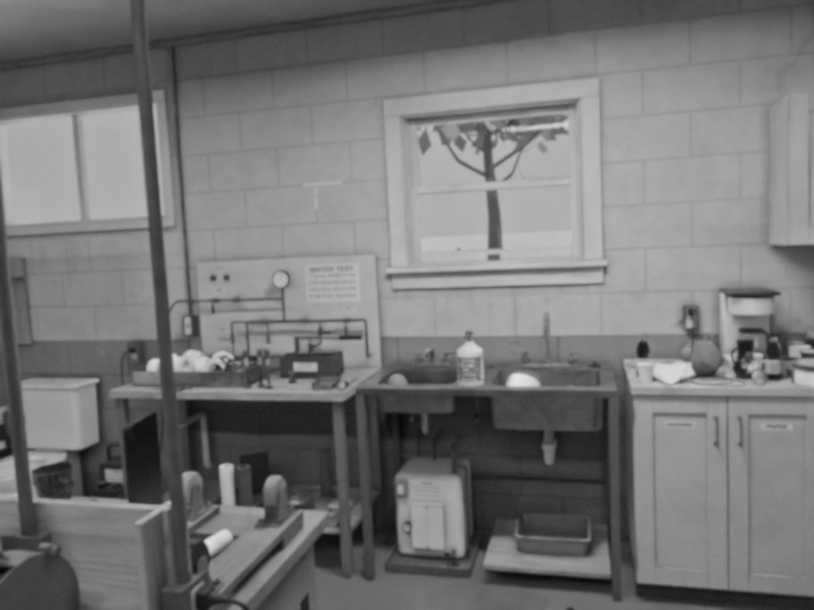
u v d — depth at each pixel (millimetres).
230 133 3675
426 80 3380
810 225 2735
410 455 3595
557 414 2858
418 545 3166
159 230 1017
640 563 2759
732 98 3042
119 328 3974
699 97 3076
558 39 3204
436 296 3476
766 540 2636
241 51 3612
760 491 2624
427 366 3406
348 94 3487
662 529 2731
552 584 2967
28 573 942
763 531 2635
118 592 1098
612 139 3187
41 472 1850
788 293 3063
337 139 3526
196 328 3835
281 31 3541
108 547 1094
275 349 3702
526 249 3372
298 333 3658
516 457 3452
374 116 3464
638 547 2754
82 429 3896
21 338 4138
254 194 3674
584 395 2757
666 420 2686
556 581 2991
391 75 3421
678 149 3119
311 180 3584
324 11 3385
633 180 3181
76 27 3444
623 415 3298
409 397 3035
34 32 3489
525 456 3441
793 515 2602
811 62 2951
